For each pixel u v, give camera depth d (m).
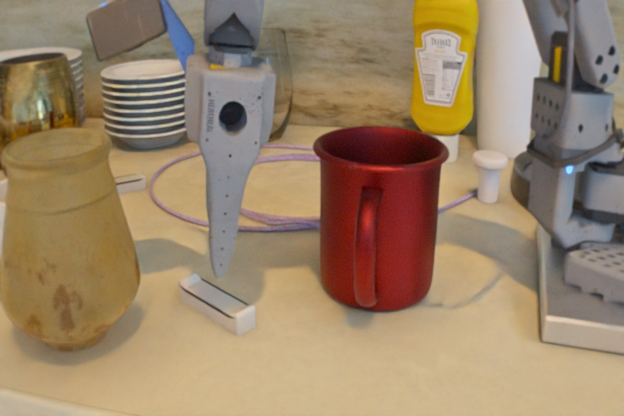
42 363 0.320
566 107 0.323
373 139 0.425
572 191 0.372
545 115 0.362
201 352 0.338
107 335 0.349
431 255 0.383
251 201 0.547
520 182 0.542
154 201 0.541
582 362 0.325
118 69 0.718
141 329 0.357
